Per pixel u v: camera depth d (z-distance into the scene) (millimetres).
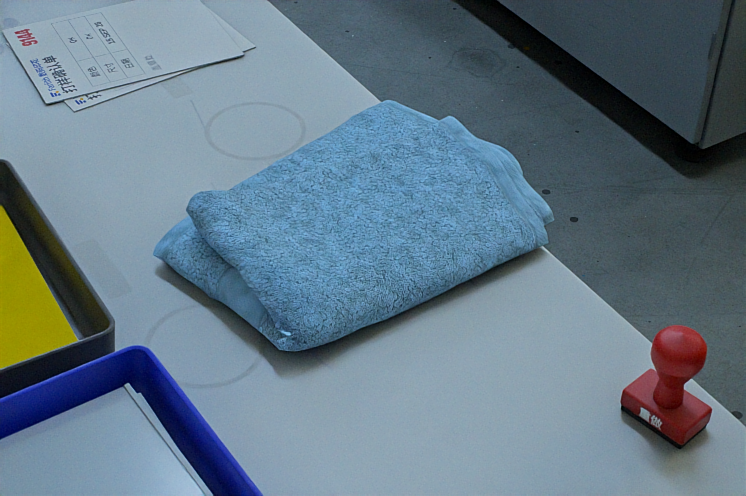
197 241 827
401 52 2517
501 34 2574
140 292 818
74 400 736
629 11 2216
